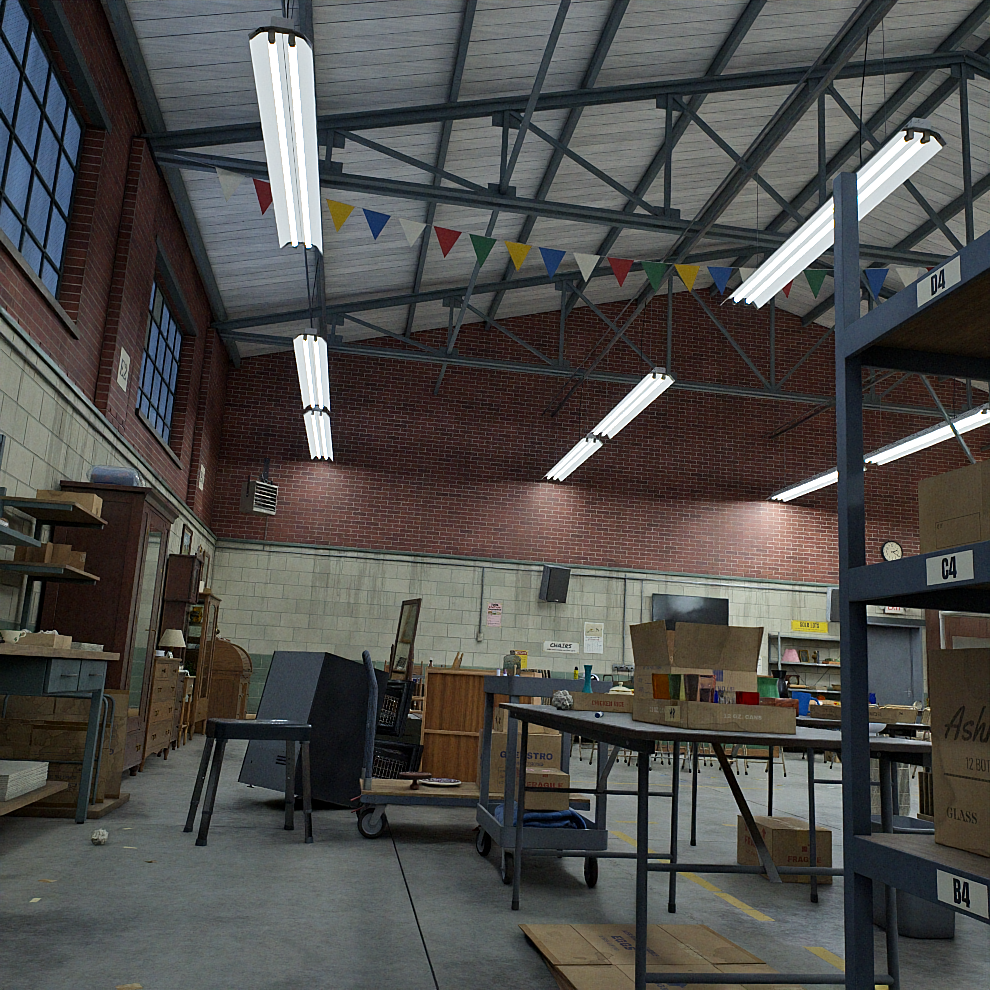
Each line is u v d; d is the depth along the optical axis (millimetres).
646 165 10748
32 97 5855
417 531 13985
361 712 5819
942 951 3180
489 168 10024
